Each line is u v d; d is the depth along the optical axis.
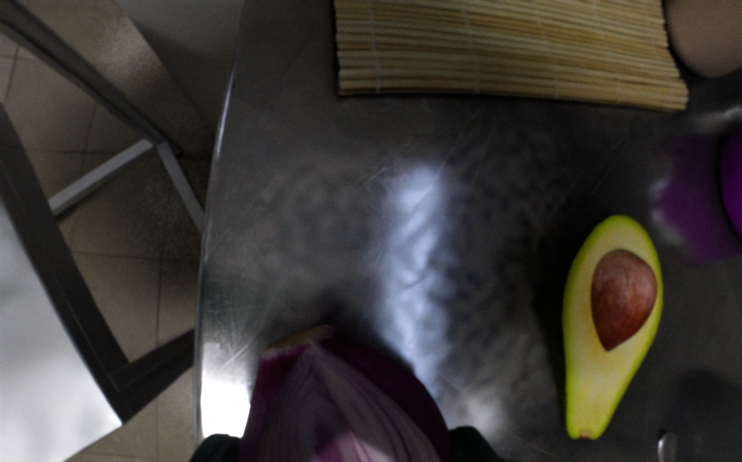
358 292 0.140
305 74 0.142
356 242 0.141
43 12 0.874
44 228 0.224
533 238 0.158
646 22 0.182
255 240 0.133
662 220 0.179
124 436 0.844
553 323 0.127
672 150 0.186
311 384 0.091
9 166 0.214
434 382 0.143
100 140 0.893
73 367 0.194
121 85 0.915
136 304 0.887
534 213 0.159
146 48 0.938
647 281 0.115
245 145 0.135
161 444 0.865
